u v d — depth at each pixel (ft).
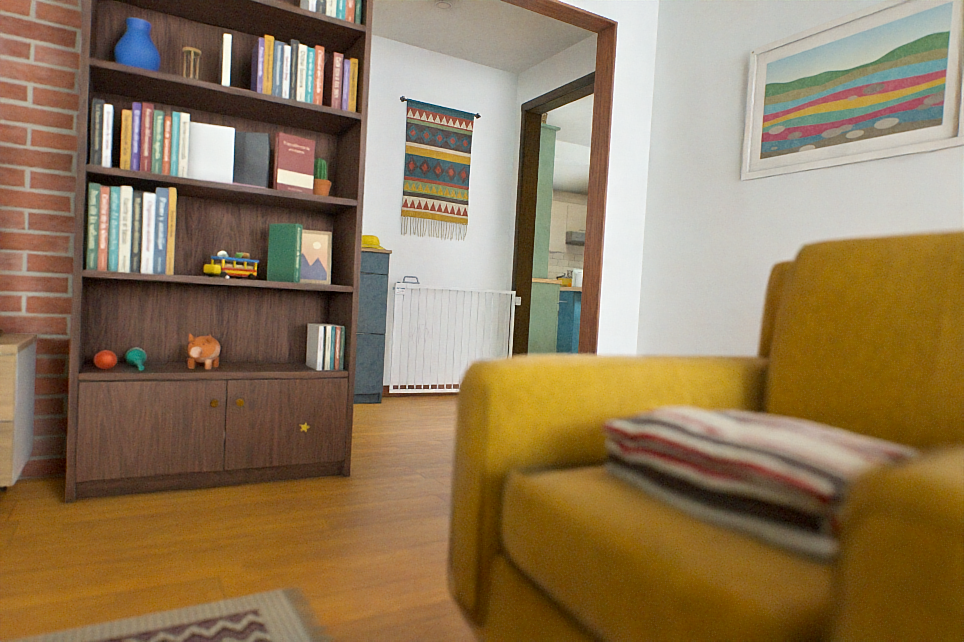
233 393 6.994
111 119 6.380
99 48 7.015
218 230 7.736
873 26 7.917
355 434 10.083
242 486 7.115
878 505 1.399
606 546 2.261
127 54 6.571
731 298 9.673
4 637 3.890
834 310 3.439
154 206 6.574
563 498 2.611
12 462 5.608
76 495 6.387
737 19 9.741
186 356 7.638
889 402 3.081
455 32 13.062
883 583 1.357
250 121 7.848
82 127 6.152
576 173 26.192
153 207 6.569
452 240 14.626
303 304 8.307
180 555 5.210
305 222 8.258
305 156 7.498
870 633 1.376
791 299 3.739
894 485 1.392
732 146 9.746
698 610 1.859
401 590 4.808
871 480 1.448
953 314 2.913
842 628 1.454
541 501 2.692
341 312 7.997
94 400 6.334
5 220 6.747
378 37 13.461
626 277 11.212
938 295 2.991
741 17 9.677
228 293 7.835
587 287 11.128
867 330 3.248
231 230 7.811
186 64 7.456
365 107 7.558
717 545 2.161
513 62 14.512
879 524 1.389
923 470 1.428
